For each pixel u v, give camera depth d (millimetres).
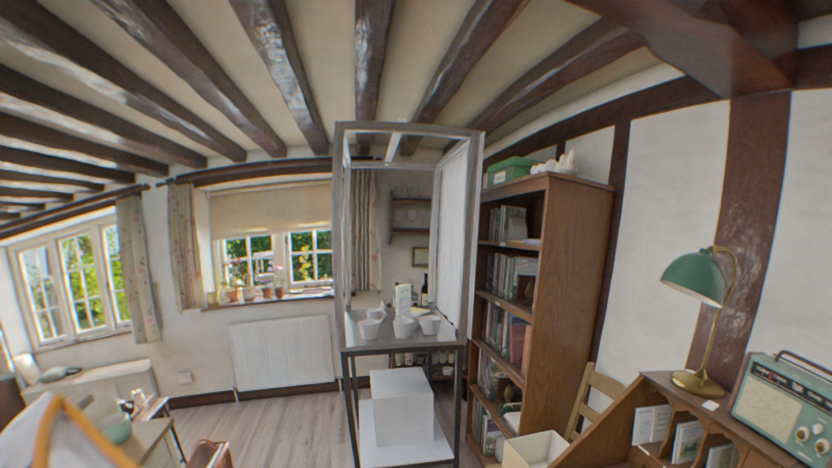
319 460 2157
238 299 2474
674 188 930
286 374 2760
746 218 723
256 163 1920
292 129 1596
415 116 1552
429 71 1061
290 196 2359
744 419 673
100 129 652
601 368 1472
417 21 686
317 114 1410
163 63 487
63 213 1295
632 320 1250
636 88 926
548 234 1194
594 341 1486
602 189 1167
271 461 2080
